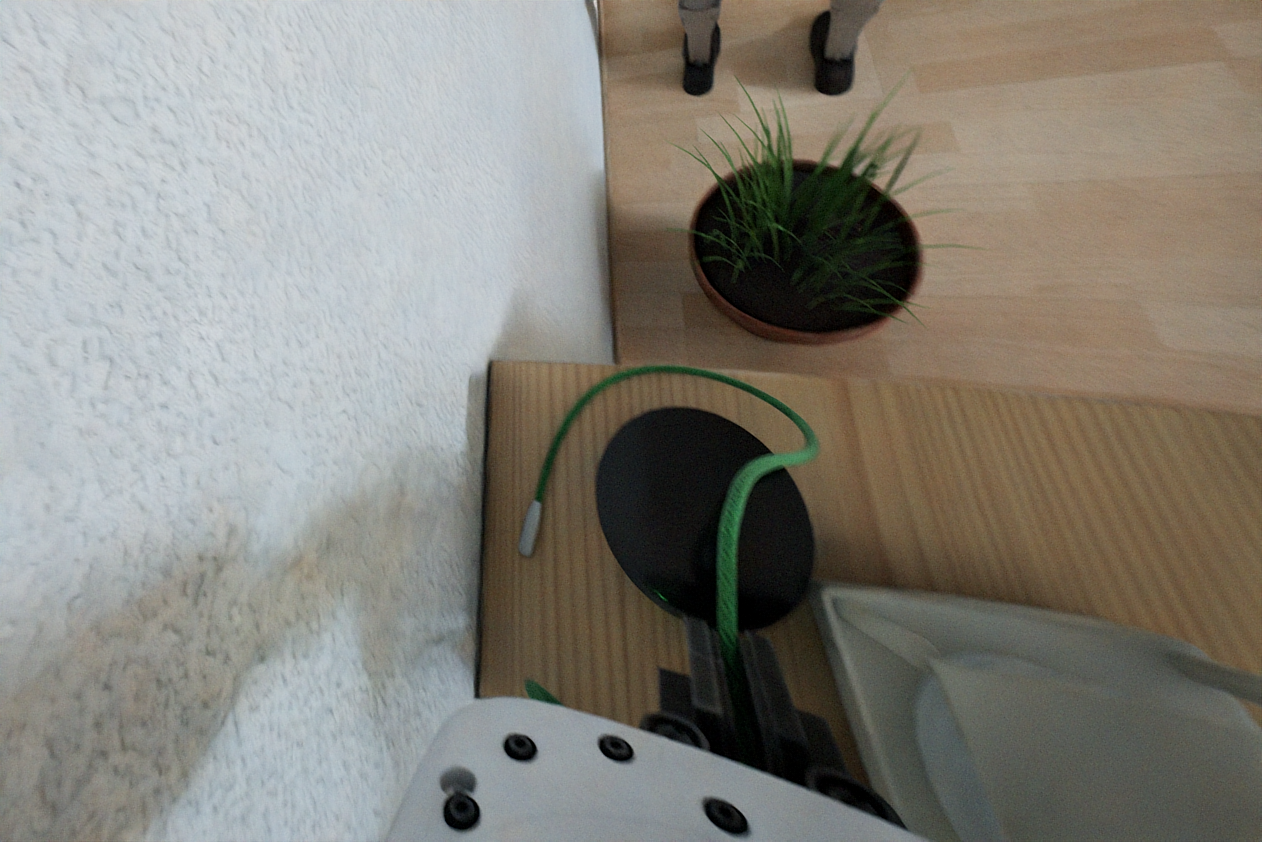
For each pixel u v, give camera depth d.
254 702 0.167
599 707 0.294
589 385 0.357
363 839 0.211
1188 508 0.260
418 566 0.269
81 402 0.126
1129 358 0.913
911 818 0.219
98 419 0.129
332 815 0.196
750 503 0.266
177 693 0.144
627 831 0.085
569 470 0.342
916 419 0.297
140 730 0.134
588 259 0.916
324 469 0.207
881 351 1.010
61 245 0.125
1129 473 0.268
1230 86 1.017
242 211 0.178
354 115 0.250
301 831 0.182
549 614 0.317
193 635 0.149
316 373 0.207
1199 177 0.978
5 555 0.111
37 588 0.116
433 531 0.287
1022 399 0.288
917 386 0.302
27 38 0.122
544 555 0.329
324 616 0.200
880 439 0.298
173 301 0.151
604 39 1.501
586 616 0.310
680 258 1.194
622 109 1.393
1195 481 0.263
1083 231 0.991
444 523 0.300
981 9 1.195
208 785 0.151
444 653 0.286
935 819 0.217
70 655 0.121
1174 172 0.989
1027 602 0.262
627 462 0.290
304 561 0.192
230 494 0.164
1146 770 0.139
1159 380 0.895
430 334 0.305
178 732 0.143
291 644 0.183
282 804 0.175
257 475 0.175
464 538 0.324
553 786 0.091
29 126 0.121
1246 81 1.014
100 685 0.126
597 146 1.206
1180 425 0.270
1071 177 1.027
